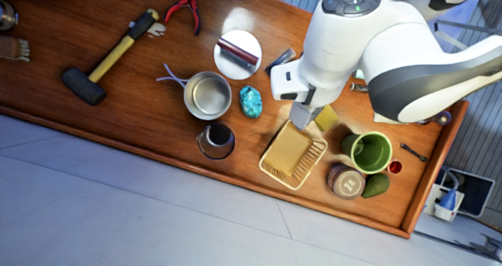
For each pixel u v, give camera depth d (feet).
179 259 1.157
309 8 5.200
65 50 2.275
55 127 2.247
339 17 0.972
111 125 2.387
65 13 2.236
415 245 2.545
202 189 2.088
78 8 2.237
